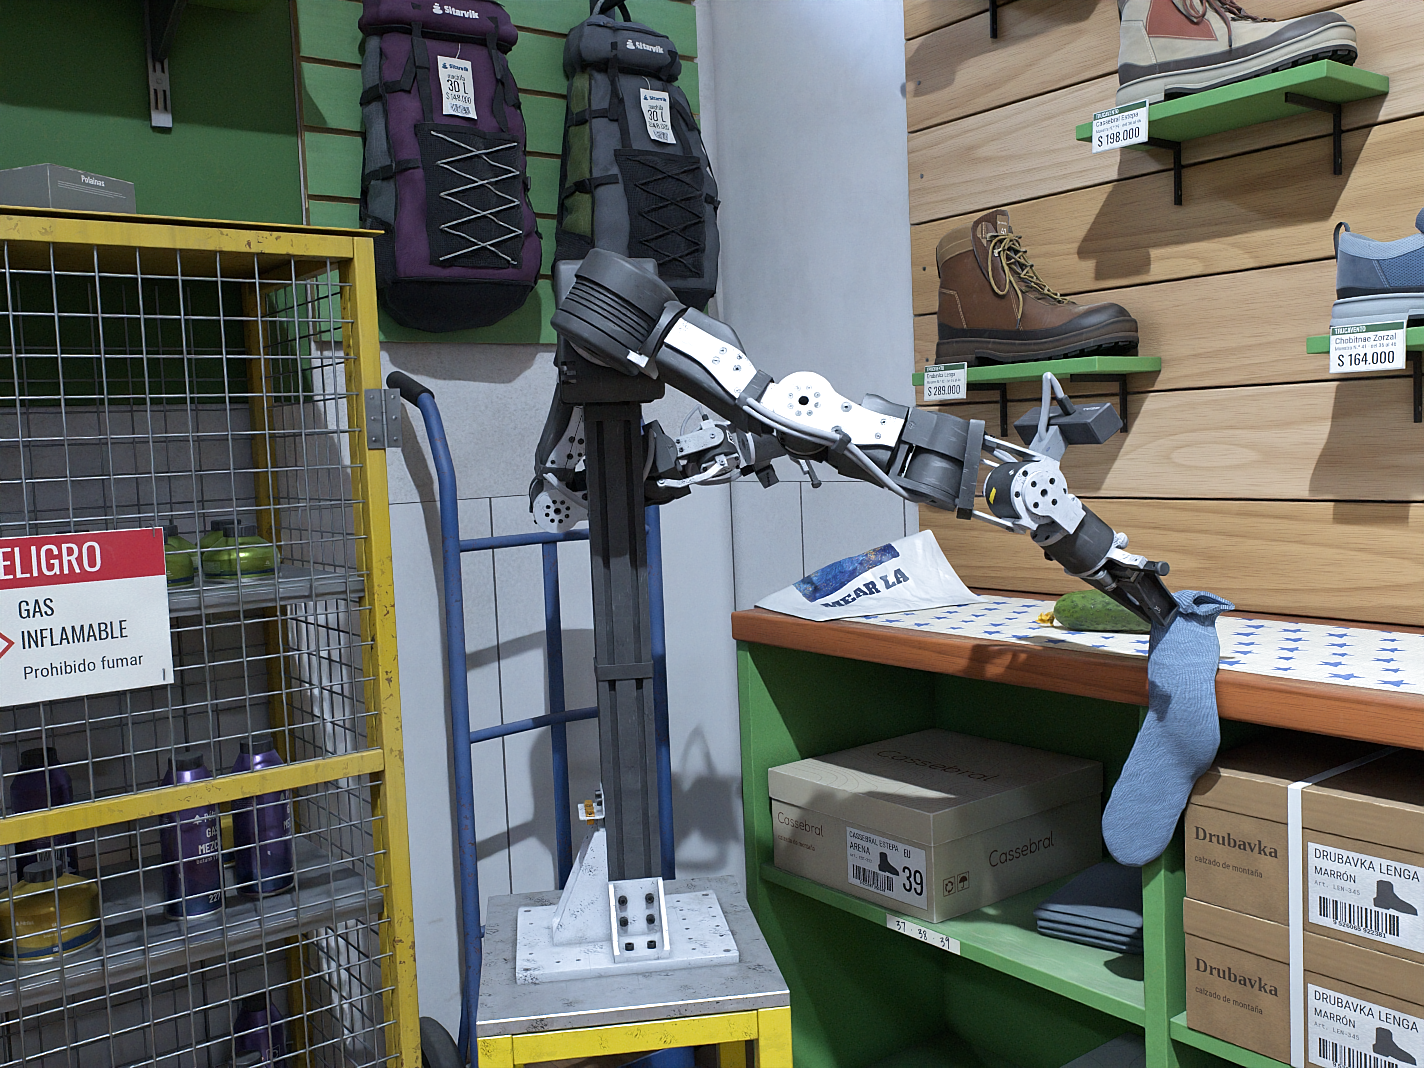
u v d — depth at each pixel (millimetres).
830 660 1862
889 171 2021
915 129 1942
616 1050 1295
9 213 1301
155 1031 1816
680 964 1381
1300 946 1158
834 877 1682
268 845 1580
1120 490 1700
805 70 2158
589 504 1417
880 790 1640
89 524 1752
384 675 1531
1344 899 1125
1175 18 1475
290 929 1506
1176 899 1280
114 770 1773
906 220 2000
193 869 1508
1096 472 1728
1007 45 1793
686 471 1670
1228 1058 1228
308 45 1885
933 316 1941
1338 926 1131
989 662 1410
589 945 1430
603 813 1433
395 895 1548
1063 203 1738
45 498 1712
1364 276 1320
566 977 1365
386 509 1527
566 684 2205
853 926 1906
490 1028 1274
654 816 1439
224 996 1872
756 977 1351
